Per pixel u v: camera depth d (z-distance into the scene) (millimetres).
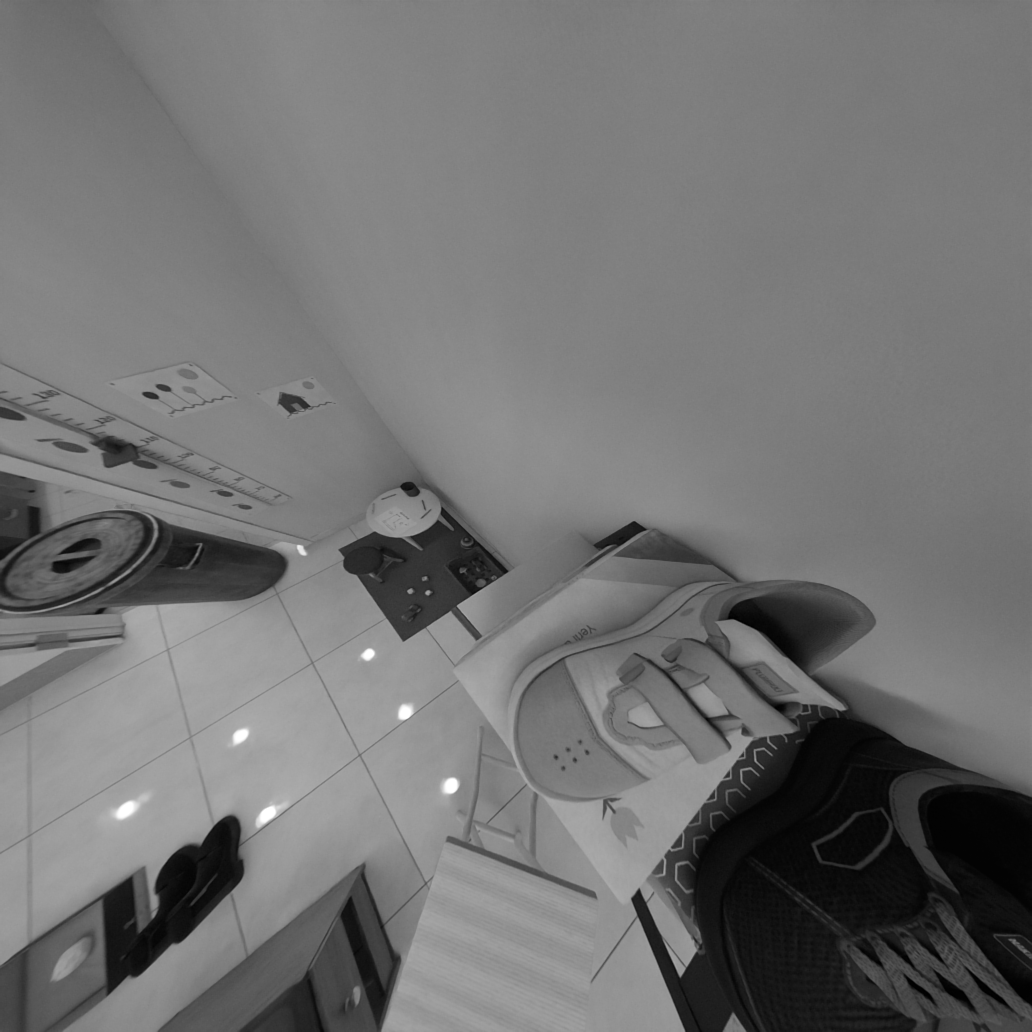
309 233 382
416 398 582
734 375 136
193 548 1140
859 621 125
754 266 106
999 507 104
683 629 146
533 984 532
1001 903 123
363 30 147
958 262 78
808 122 79
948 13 60
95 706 1257
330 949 758
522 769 126
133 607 1509
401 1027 506
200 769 1140
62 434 695
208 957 887
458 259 215
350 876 965
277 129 265
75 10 370
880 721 240
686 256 118
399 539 1760
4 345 549
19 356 569
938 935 127
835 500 143
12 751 1167
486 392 336
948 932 126
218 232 581
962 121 66
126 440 778
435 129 157
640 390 180
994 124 64
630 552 223
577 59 101
